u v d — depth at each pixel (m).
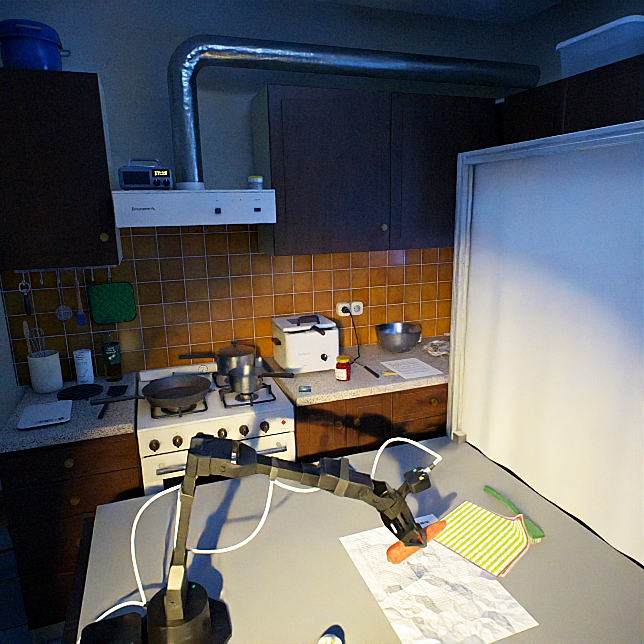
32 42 1.750
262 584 1.186
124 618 1.028
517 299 1.555
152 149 2.191
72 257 1.877
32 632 1.875
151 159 1.932
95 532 1.390
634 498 1.223
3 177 1.746
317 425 2.077
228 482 1.631
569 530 1.358
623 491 1.245
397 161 2.242
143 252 2.261
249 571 1.229
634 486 1.219
